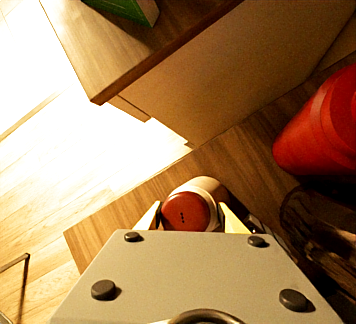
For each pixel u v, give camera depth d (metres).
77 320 0.051
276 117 0.265
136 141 1.138
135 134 1.141
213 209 0.198
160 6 0.260
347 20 0.469
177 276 0.066
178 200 0.180
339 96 0.101
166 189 0.297
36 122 1.323
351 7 0.421
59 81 1.293
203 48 0.303
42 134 1.305
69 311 0.053
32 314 1.252
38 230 1.274
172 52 0.272
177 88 0.366
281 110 0.264
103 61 0.277
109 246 0.084
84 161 1.216
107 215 0.319
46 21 1.347
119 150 1.161
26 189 1.314
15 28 1.413
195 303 0.056
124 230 0.098
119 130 1.168
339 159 0.113
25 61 1.374
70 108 1.262
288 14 0.334
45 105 1.308
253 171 0.269
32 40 1.368
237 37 0.321
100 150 1.192
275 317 0.052
